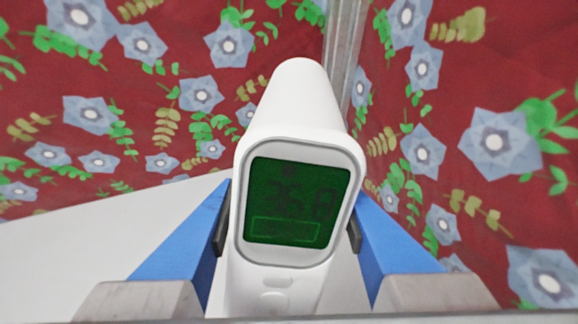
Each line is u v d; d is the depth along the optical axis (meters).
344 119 0.430
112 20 0.266
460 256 0.262
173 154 0.417
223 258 0.368
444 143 0.246
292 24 0.327
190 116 0.377
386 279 0.054
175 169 0.442
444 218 0.270
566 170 0.160
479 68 0.197
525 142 0.179
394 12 0.267
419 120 0.270
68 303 0.329
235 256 0.079
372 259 0.064
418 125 0.273
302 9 0.318
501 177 0.201
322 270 0.084
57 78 0.288
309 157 0.064
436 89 0.240
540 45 0.158
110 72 0.301
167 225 0.404
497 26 0.178
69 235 0.393
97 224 0.406
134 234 0.394
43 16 0.247
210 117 0.389
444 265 0.288
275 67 0.363
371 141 0.372
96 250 0.377
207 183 0.461
